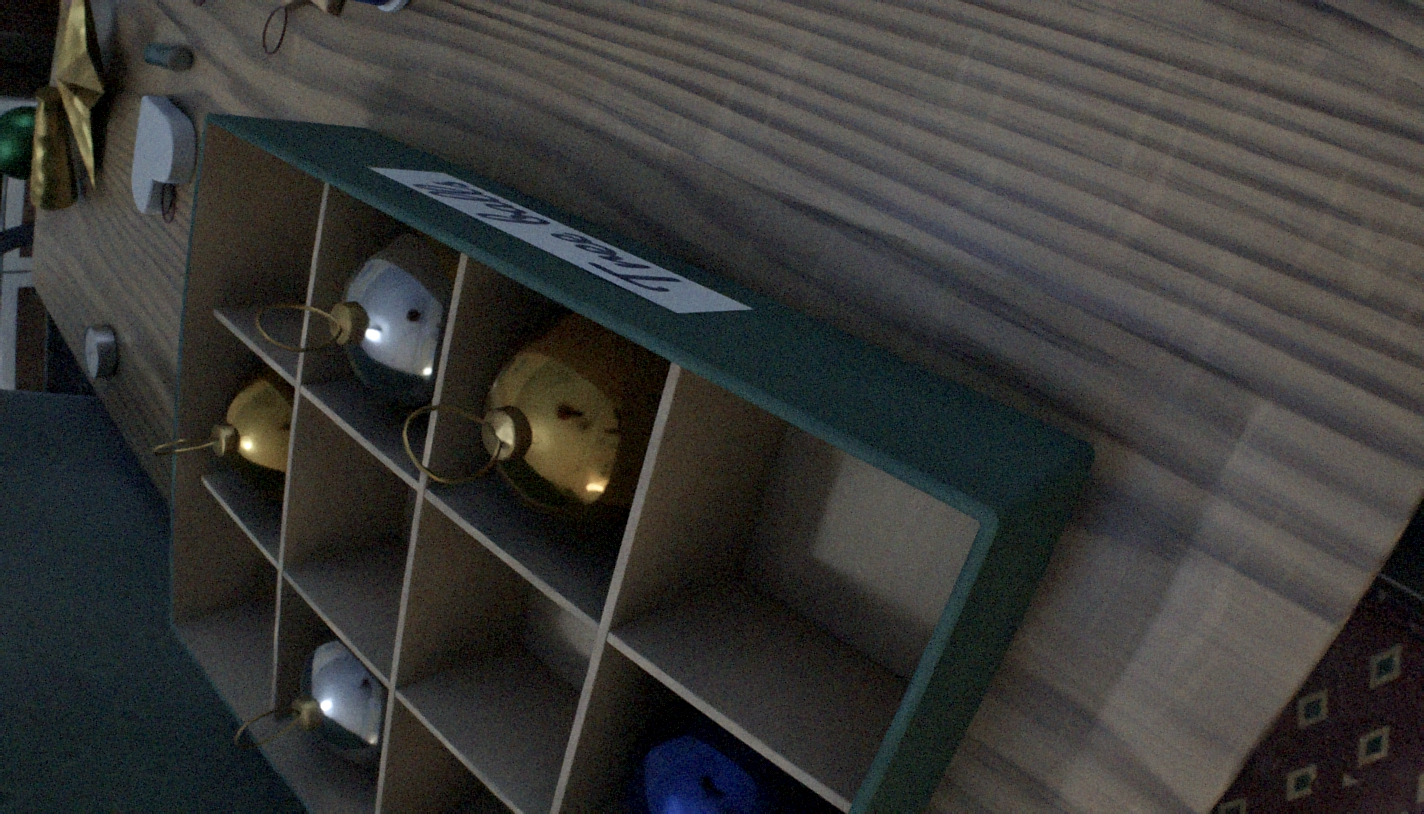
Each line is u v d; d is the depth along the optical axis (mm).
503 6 296
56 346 1281
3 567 446
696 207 256
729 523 237
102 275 571
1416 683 480
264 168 321
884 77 218
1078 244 194
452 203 247
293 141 280
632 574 209
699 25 249
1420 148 149
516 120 297
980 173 206
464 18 309
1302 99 162
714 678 206
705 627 225
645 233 268
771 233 242
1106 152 188
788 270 240
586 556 241
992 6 199
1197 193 177
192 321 322
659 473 201
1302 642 171
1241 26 167
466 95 311
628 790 212
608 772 244
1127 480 193
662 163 262
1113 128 187
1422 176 149
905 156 217
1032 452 177
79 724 382
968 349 213
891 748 155
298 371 287
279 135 284
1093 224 192
